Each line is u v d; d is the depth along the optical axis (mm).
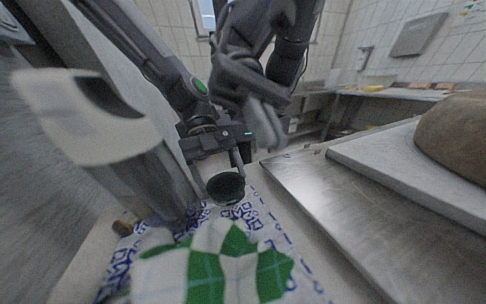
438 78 1364
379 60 1716
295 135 2085
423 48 1355
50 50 311
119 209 262
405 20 1438
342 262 171
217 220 173
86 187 293
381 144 317
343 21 1900
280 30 155
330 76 1974
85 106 90
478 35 1125
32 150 223
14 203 184
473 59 1175
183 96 242
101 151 103
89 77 102
